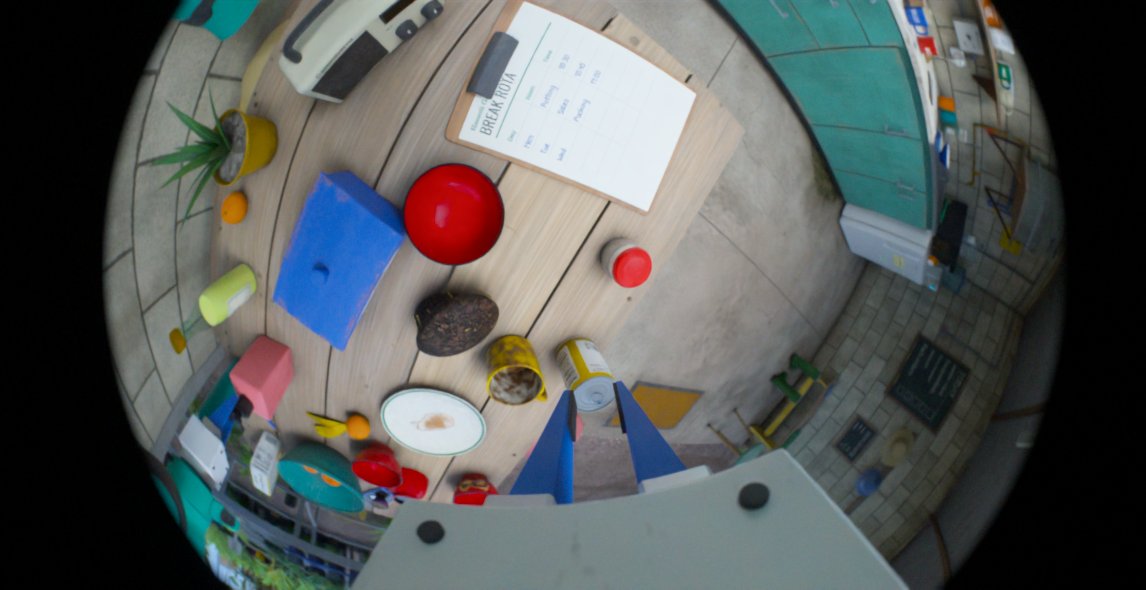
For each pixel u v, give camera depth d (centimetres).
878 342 194.7
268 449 32.1
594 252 45.2
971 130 44.6
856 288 238.7
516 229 40.4
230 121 13.9
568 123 36.6
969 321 101.3
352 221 26.2
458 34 28.1
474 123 33.0
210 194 33.9
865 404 180.2
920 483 82.0
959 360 100.5
